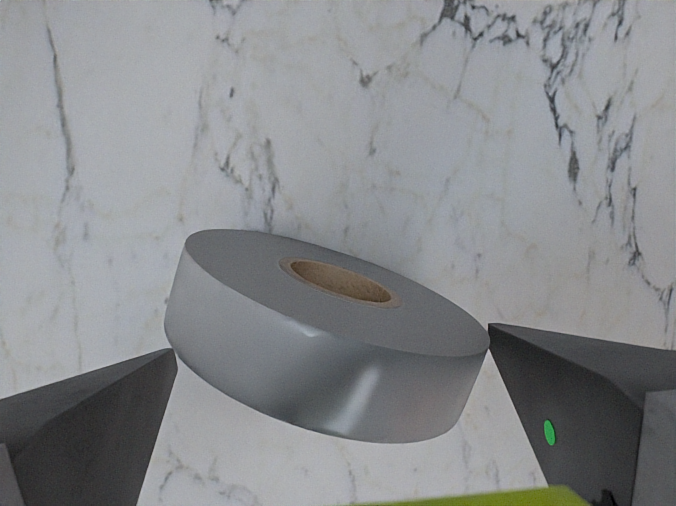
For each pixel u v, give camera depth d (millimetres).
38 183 152
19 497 59
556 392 84
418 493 181
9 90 146
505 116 155
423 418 97
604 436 69
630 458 63
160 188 155
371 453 177
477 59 151
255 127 152
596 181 161
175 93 149
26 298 159
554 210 162
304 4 146
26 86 146
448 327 116
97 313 162
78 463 72
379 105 153
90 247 157
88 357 164
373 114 153
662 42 153
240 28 146
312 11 146
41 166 151
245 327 90
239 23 146
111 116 150
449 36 150
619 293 169
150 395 102
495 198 160
